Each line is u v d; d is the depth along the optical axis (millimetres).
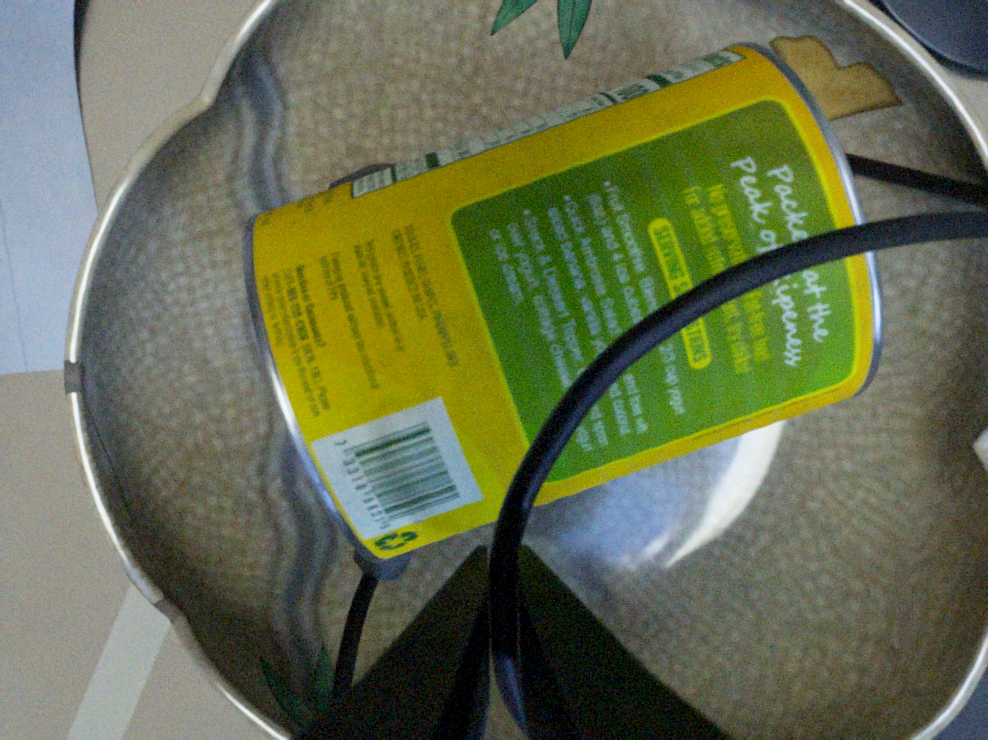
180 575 184
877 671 182
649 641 208
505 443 143
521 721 122
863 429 201
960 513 179
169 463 190
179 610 173
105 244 166
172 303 191
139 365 186
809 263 107
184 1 218
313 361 137
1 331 214
